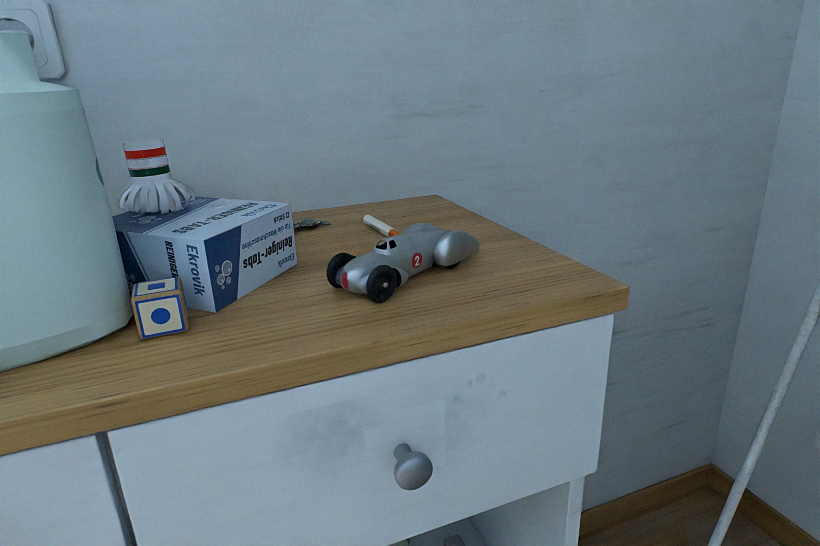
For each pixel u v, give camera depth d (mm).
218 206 516
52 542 345
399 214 707
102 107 620
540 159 863
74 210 362
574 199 913
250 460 380
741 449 1233
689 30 892
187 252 427
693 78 926
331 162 739
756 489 1213
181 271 437
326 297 461
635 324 1065
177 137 658
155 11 610
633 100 894
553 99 837
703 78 935
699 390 1210
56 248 358
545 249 560
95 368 362
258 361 364
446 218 682
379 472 427
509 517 693
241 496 387
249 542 402
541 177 874
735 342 1204
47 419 318
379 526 445
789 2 953
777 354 1117
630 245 994
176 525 374
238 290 461
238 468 379
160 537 373
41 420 317
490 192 847
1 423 309
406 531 458
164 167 498
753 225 1103
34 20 564
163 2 610
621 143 913
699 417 1242
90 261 376
